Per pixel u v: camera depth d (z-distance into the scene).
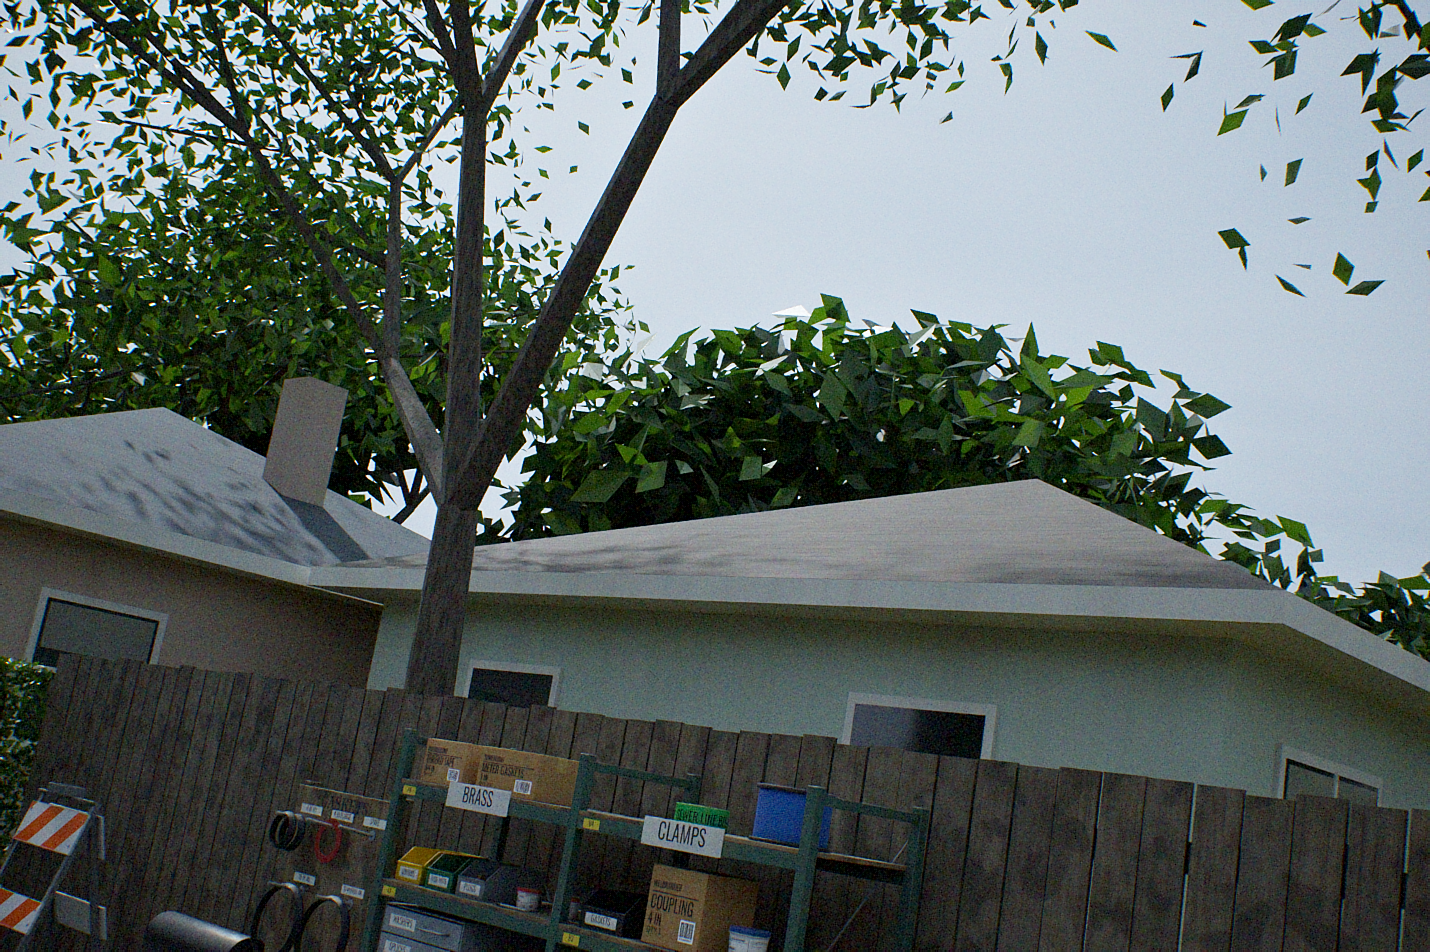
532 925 5.177
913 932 4.957
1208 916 4.337
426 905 5.564
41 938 8.708
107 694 8.937
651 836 4.916
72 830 7.505
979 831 4.892
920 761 5.108
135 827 8.342
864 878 4.978
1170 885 4.433
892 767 5.176
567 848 5.158
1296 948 4.157
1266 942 4.214
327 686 7.488
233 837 7.690
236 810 7.736
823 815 4.740
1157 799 4.526
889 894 5.054
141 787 8.410
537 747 6.373
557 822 5.225
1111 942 4.507
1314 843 4.197
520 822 6.324
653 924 4.904
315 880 6.371
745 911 4.876
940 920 4.903
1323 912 4.135
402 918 5.675
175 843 8.033
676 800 5.784
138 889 8.157
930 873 4.972
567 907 5.126
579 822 5.155
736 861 5.517
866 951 5.057
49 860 7.905
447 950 5.478
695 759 5.774
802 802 4.711
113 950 8.165
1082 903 4.598
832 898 5.200
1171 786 4.508
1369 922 4.052
